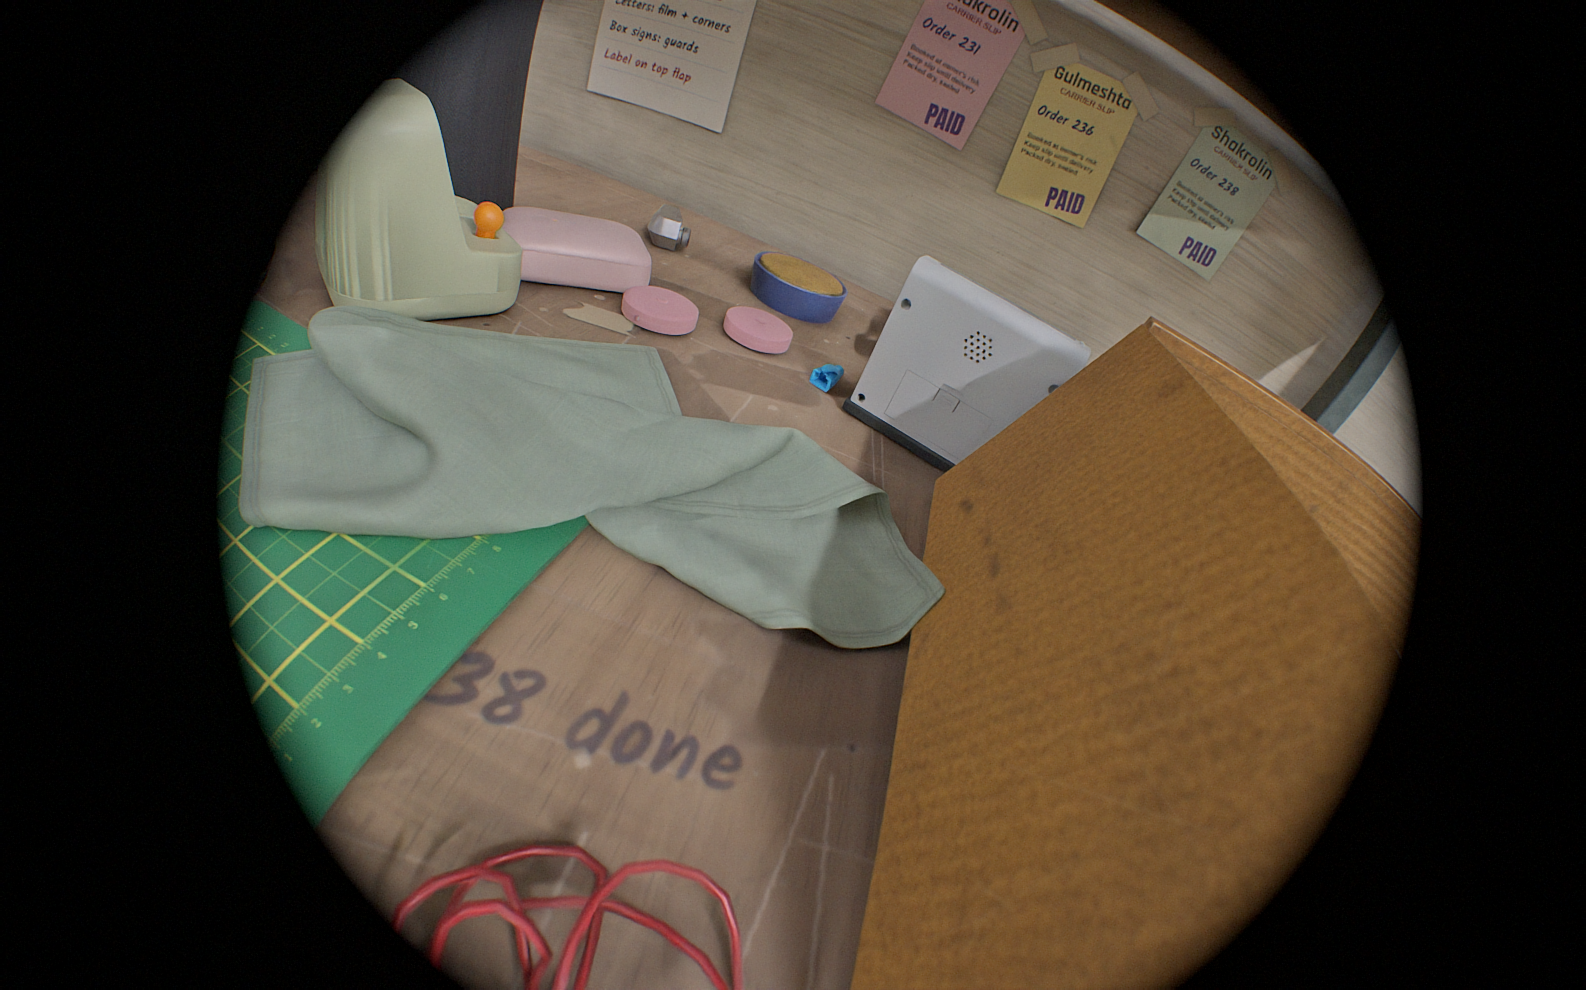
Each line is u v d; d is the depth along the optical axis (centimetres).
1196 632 11.1
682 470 22.2
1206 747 9.2
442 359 19.8
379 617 14.1
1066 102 45.9
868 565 24.2
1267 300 51.3
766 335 36.0
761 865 13.7
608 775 14.0
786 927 12.8
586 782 13.7
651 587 19.2
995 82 46.4
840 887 14.0
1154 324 23.3
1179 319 54.9
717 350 34.9
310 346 20.6
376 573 15.0
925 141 50.9
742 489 24.7
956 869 11.7
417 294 23.6
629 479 21.0
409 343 19.4
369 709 12.3
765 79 50.3
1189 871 7.8
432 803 11.7
